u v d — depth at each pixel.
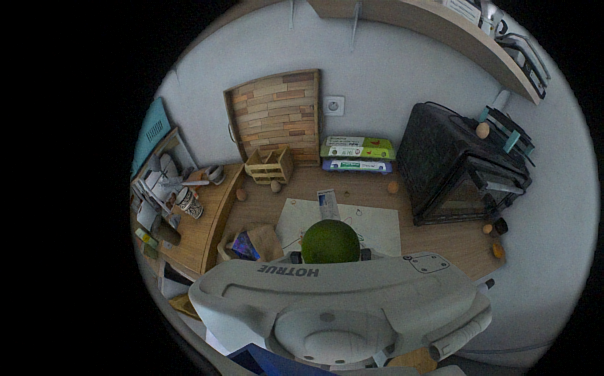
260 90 0.317
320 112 0.464
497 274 0.469
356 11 0.125
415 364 0.361
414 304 0.058
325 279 0.083
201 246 0.251
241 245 0.299
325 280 0.081
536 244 0.279
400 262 0.106
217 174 0.368
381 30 0.219
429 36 0.213
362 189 0.556
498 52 0.098
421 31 0.194
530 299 0.219
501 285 0.421
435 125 0.320
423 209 0.422
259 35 0.142
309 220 0.447
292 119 0.444
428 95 0.422
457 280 0.071
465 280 0.069
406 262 0.105
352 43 0.257
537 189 0.293
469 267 0.413
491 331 0.348
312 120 0.463
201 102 0.224
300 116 0.442
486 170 0.252
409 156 0.487
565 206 0.144
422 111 0.374
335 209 0.486
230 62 0.172
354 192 0.542
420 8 0.074
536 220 0.296
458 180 0.278
